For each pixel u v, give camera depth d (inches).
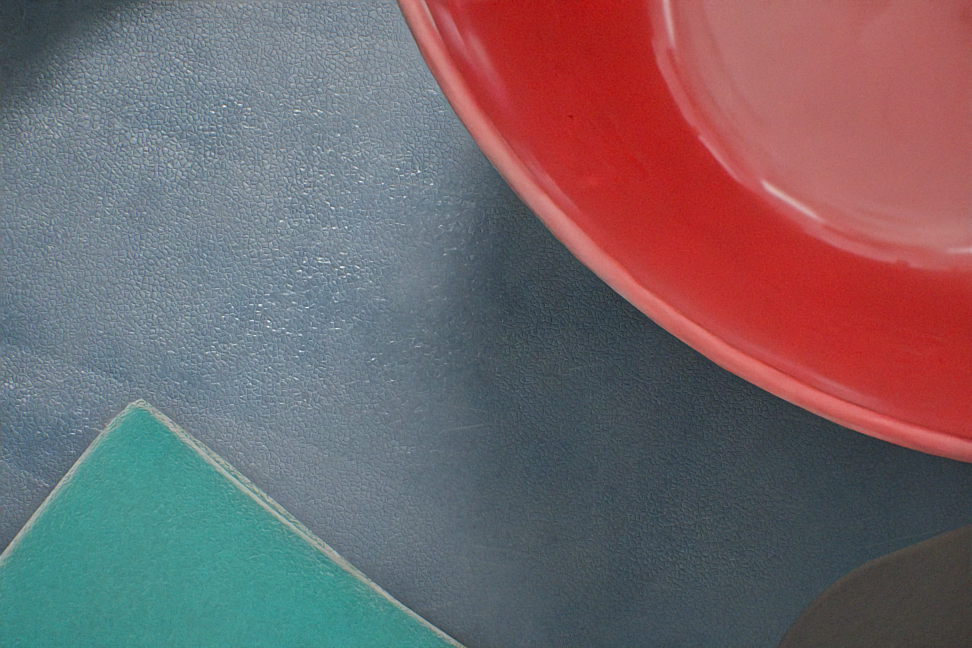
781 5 21.20
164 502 20.15
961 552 3.18
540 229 21.03
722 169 20.73
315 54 21.35
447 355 20.82
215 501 20.24
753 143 20.96
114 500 20.17
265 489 20.62
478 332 20.86
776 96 21.05
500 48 17.96
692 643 20.35
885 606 3.23
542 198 15.02
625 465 20.64
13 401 20.80
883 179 20.91
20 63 21.35
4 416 20.78
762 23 21.17
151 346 20.86
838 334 18.94
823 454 20.65
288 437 20.70
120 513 20.13
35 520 20.30
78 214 21.08
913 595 3.20
